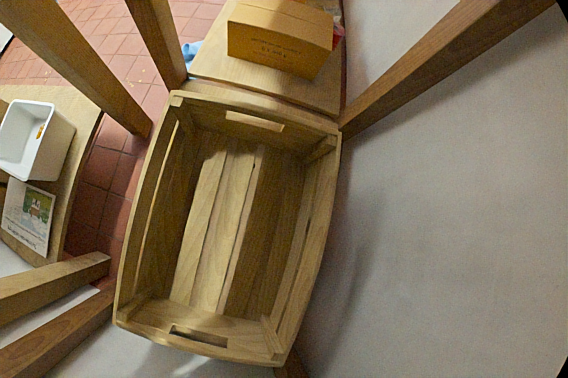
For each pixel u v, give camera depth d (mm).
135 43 696
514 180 75
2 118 341
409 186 247
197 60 454
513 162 76
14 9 101
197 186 369
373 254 295
